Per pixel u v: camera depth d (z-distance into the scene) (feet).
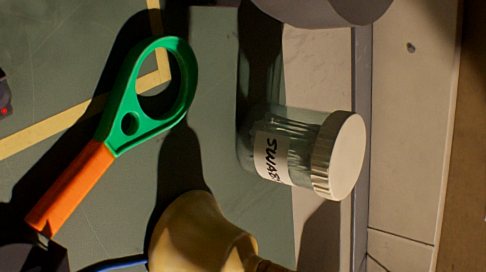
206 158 1.189
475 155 2.043
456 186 2.160
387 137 2.145
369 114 2.134
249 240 1.062
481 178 2.068
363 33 1.906
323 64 1.678
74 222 0.878
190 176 1.148
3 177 0.741
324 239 1.991
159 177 1.057
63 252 0.764
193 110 1.114
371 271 2.536
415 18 1.845
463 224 2.215
